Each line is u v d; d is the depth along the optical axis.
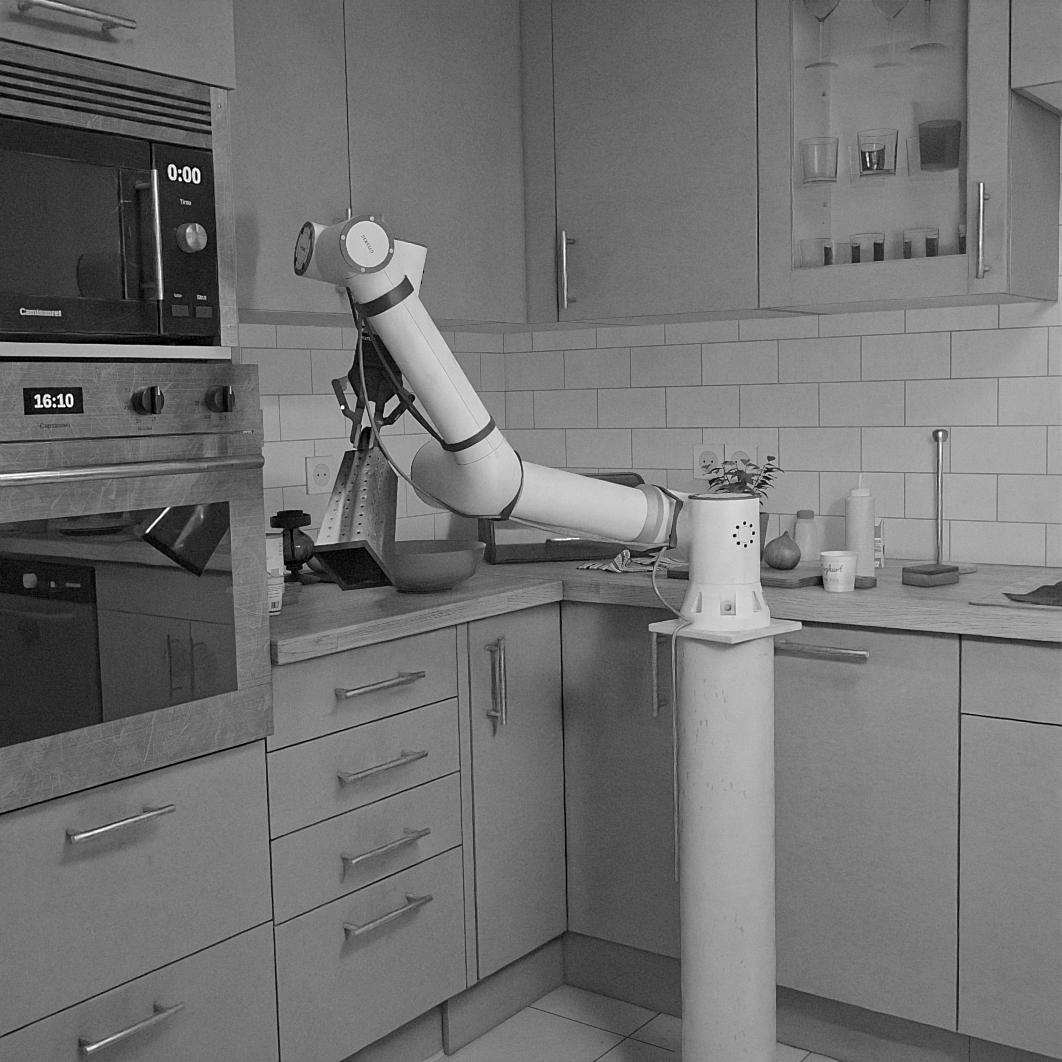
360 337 1.917
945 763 2.323
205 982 2.059
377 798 2.357
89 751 1.849
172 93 1.953
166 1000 2.000
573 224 2.971
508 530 3.021
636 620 2.676
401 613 2.347
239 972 2.114
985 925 2.306
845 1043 2.557
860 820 2.427
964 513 2.844
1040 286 2.588
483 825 2.603
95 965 1.897
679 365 3.223
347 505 1.959
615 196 2.900
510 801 2.671
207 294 2.012
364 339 1.993
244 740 2.075
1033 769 2.233
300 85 2.474
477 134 2.891
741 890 2.181
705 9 2.733
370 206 2.634
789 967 2.540
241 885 2.111
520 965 2.798
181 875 2.015
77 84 1.826
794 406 3.055
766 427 3.101
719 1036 2.208
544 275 3.030
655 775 2.682
